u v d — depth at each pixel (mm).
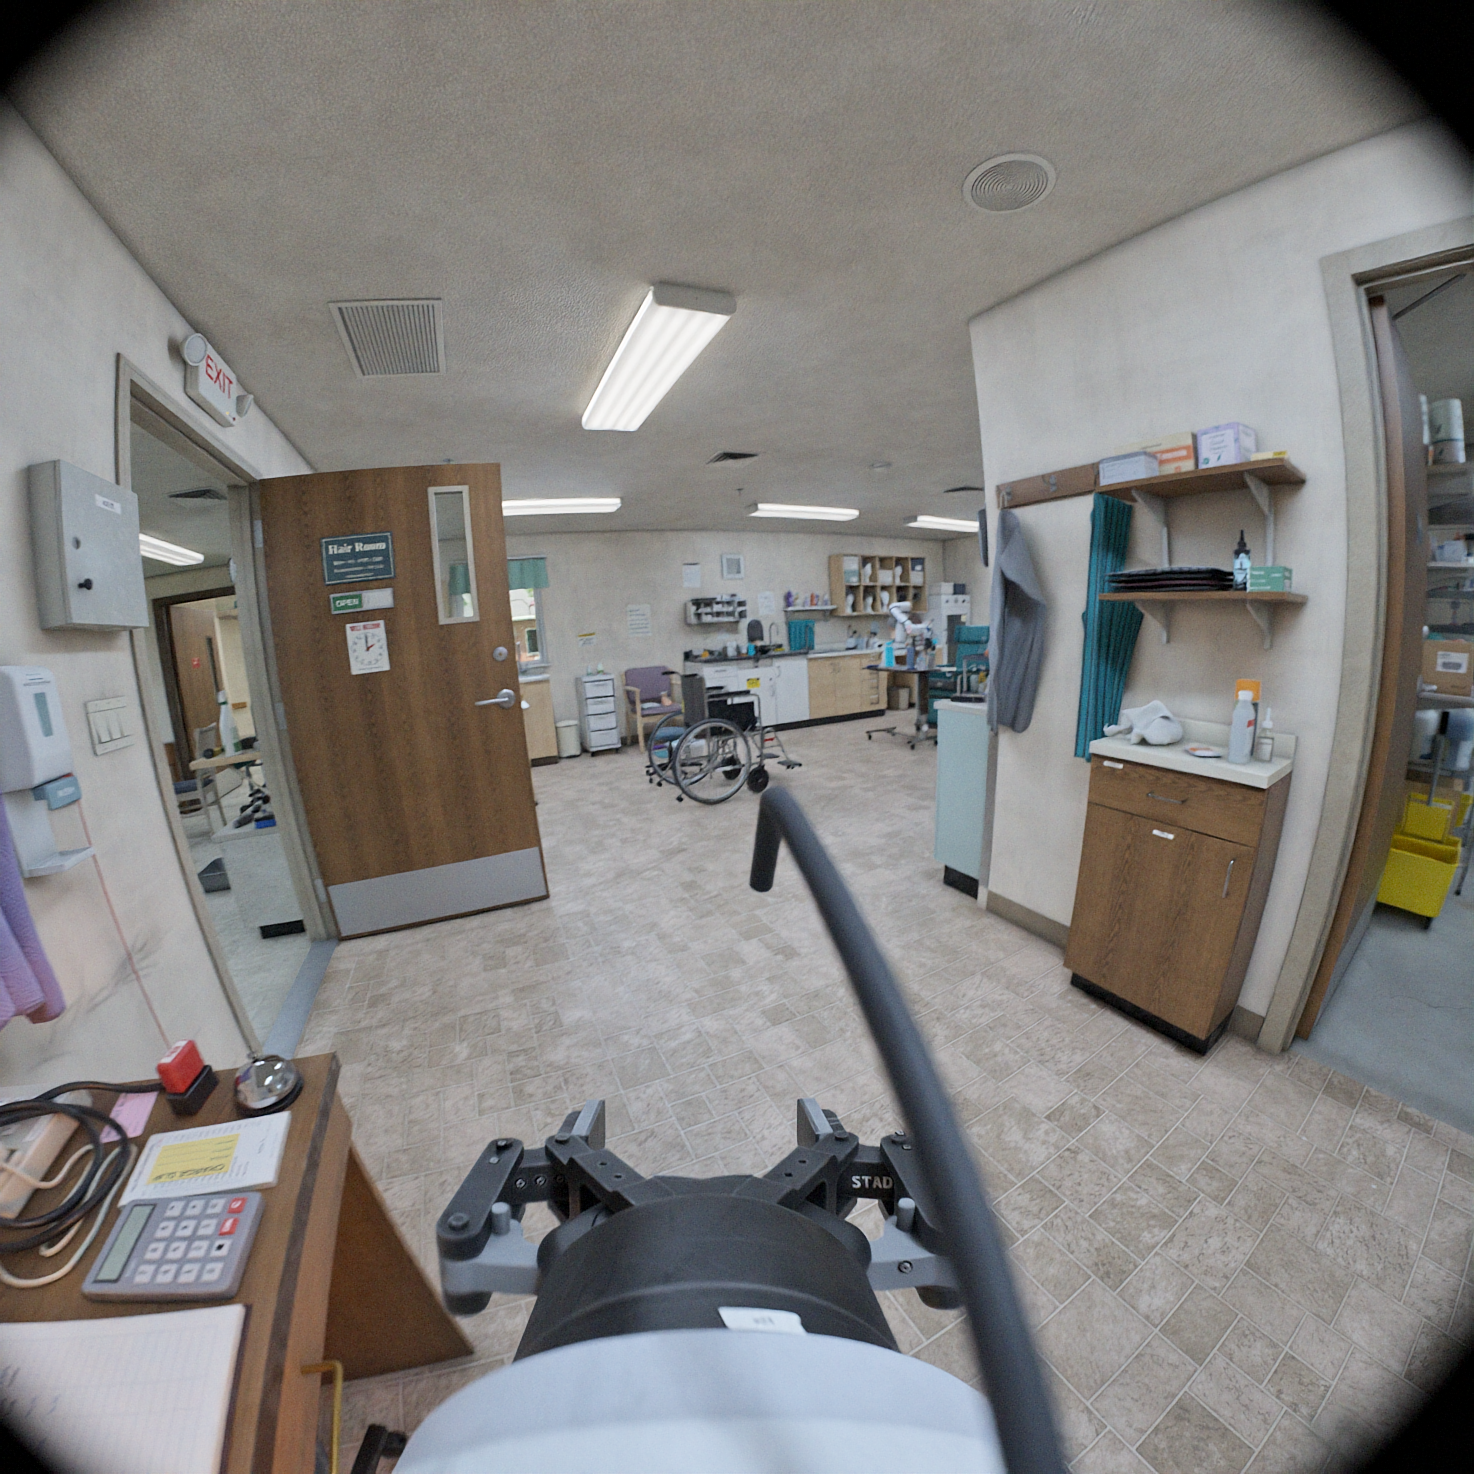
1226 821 1096
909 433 3103
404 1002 1823
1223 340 1010
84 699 824
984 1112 1216
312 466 2608
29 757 587
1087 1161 1004
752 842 3209
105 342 797
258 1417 198
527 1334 71
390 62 598
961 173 997
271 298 1191
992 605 1870
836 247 1354
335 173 829
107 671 909
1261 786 1001
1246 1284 617
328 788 2131
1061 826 1823
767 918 2342
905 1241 115
